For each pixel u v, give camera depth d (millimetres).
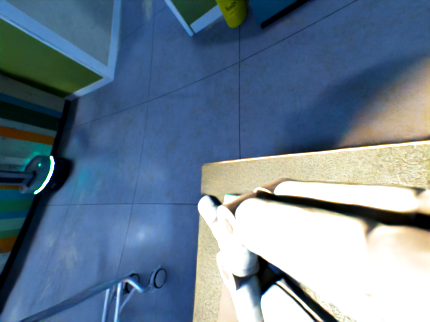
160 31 2303
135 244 1640
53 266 2206
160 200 1617
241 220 64
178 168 1598
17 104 2866
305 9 1302
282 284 88
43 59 2479
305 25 1272
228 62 1575
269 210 56
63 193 2604
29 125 2915
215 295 354
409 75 936
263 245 54
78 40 2464
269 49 1377
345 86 1049
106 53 2722
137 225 1691
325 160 307
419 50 946
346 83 1051
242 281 86
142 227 1650
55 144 3100
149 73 2249
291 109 1168
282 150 1131
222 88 1542
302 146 1077
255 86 1362
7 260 2662
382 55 1008
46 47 2295
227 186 392
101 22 2757
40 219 2704
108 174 2184
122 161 2106
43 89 3106
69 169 2719
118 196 1967
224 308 266
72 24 2451
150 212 1646
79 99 3179
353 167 288
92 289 1210
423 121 872
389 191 52
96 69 2553
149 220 1626
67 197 2519
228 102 1468
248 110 1342
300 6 1329
